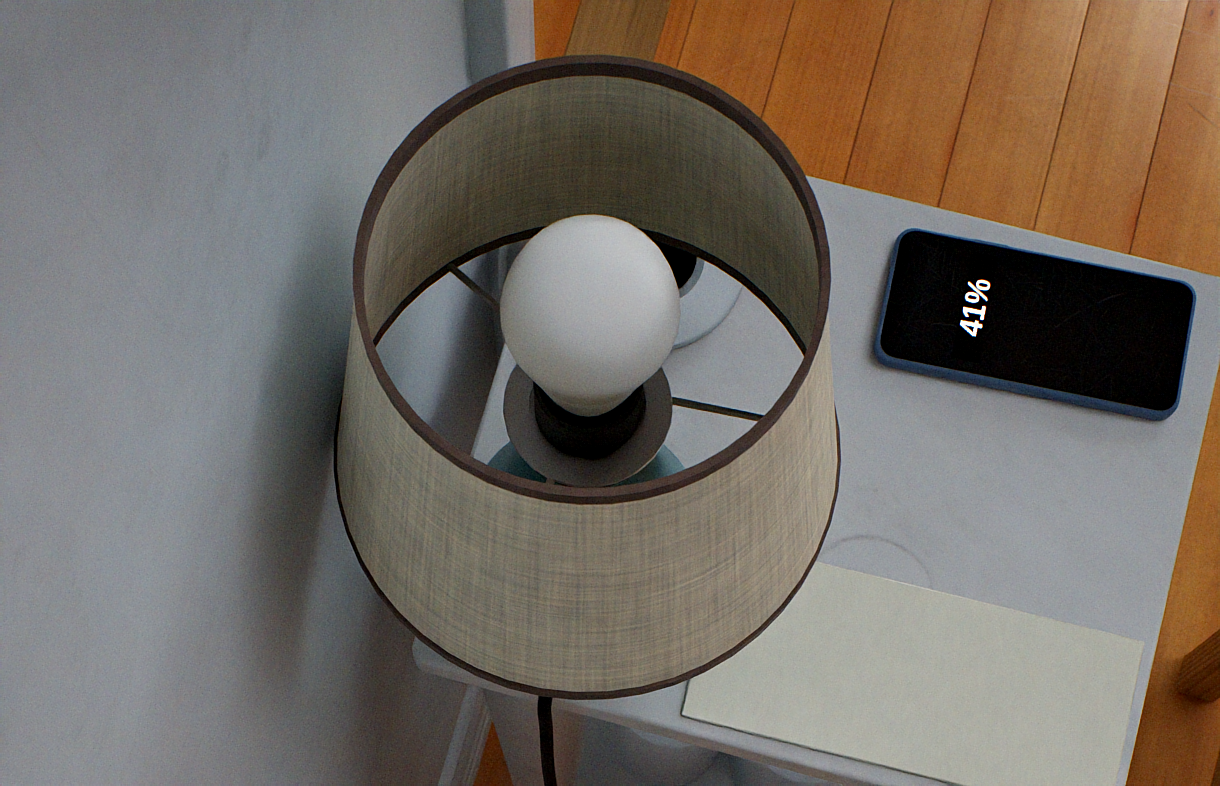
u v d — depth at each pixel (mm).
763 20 1537
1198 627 1425
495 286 957
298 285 593
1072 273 853
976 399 850
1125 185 1502
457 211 654
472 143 598
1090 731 815
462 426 992
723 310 851
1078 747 813
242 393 563
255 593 645
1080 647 823
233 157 494
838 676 822
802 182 551
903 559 835
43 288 394
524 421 647
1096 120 1514
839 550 837
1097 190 1501
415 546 615
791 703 820
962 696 819
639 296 548
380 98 632
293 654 732
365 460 610
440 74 712
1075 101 1517
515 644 640
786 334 858
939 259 855
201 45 448
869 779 816
